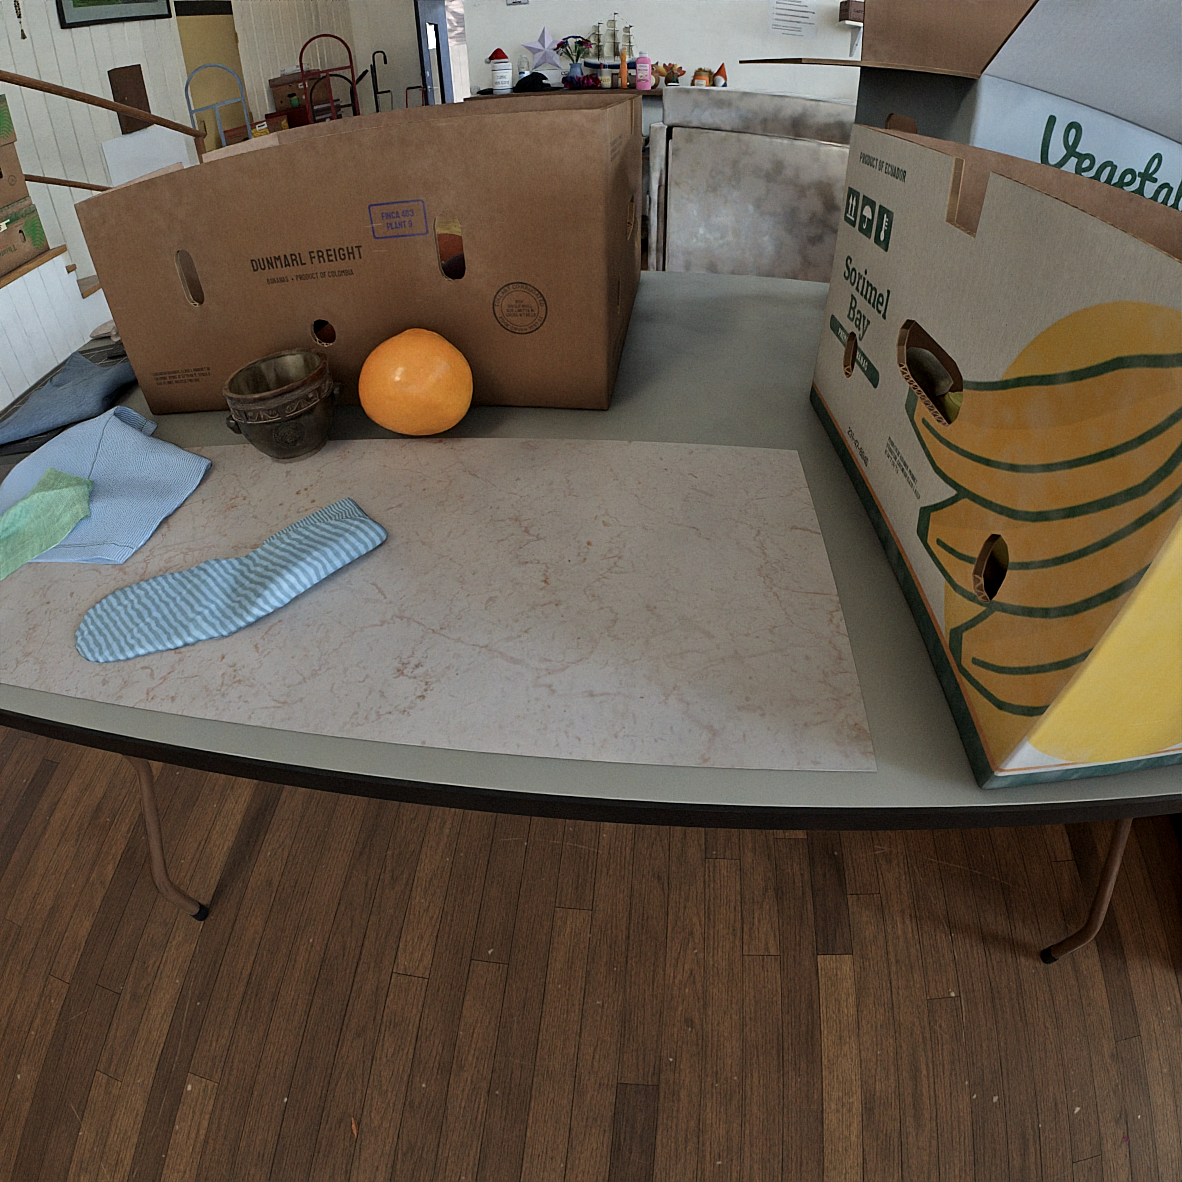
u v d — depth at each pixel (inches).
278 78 166.82
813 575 14.64
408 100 238.46
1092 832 36.87
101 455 19.53
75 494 17.52
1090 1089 24.91
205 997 32.27
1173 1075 23.69
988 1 17.72
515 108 24.77
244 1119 27.28
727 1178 25.47
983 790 10.50
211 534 16.72
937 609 12.35
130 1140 25.15
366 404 17.79
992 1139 24.46
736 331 25.13
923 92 16.55
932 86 15.87
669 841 39.87
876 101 20.40
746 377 22.00
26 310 68.16
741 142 45.05
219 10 131.82
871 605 13.95
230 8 136.12
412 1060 30.54
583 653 13.26
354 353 19.84
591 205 15.54
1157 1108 22.60
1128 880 33.81
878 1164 24.86
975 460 10.55
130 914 35.65
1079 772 10.06
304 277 17.94
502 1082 29.76
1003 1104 25.75
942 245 10.66
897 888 36.27
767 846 39.17
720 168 47.66
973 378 10.31
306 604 14.56
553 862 39.18
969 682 11.00
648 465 17.98
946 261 10.63
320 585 15.00
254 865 38.83
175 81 126.74
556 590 14.57
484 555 15.51
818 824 10.87
